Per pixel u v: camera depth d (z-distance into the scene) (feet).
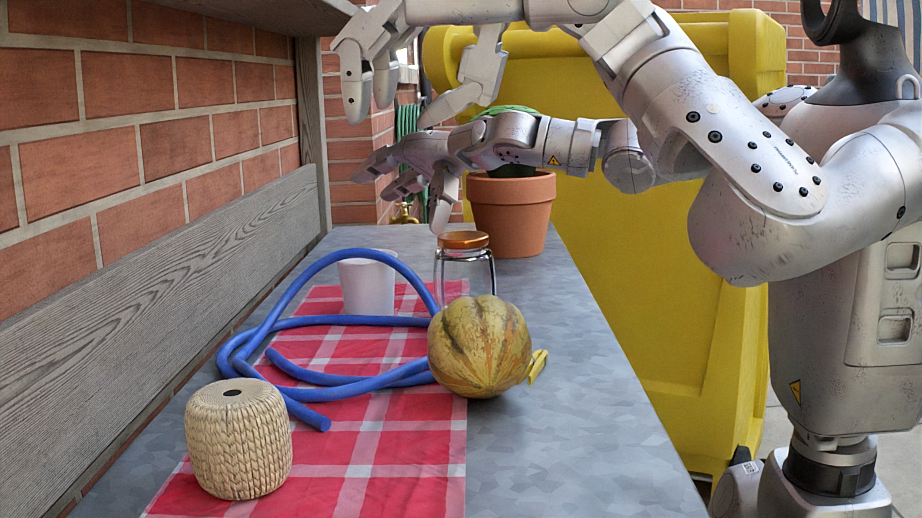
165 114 2.595
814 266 1.198
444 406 2.111
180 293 2.455
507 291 3.272
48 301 1.659
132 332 2.074
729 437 5.723
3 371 1.421
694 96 1.253
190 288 2.548
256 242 3.370
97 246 2.079
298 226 4.193
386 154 3.094
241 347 2.657
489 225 3.849
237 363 2.294
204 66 2.994
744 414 6.290
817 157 1.788
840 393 1.811
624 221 5.814
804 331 1.902
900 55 1.759
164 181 2.588
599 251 5.982
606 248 5.946
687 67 1.315
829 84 1.923
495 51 1.538
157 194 2.526
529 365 2.325
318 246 4.356
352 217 8.322
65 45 1.872
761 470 2.551
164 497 1.626
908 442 6.966
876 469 6.534
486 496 1.630
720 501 2.619
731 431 5.703
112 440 1.904
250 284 3.259
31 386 1.527
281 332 2.807
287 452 1.667
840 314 1.749
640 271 5.848
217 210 2.933
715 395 5.704
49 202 1.812
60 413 1.644
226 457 1.562
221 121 3.216
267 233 3.556
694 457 6.023
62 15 1.845
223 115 3.243
